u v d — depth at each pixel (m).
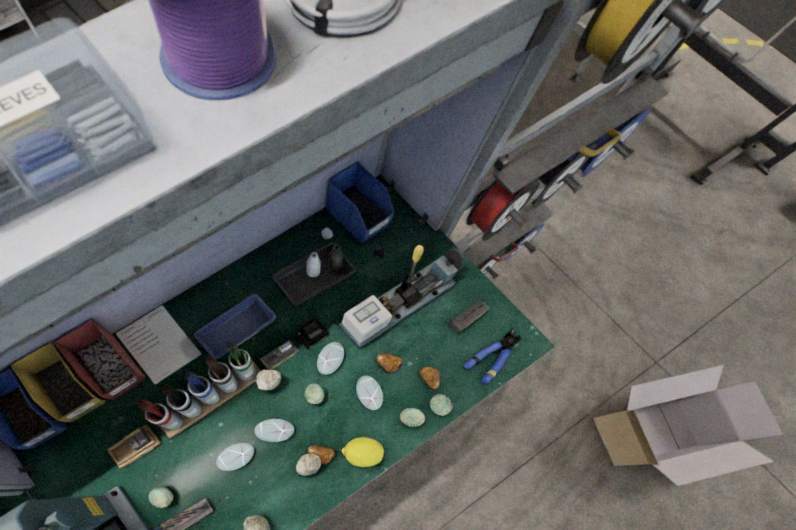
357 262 0.754
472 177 0.662
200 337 0.710
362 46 0.349
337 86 0.339
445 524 1.415
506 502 1.430
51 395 0.667
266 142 0.332
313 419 0.685
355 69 0.343
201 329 0.695
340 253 0.688
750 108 1.842
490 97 0.519
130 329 0.716
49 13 1.897
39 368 0.668
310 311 0.730
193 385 0.600
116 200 0.311
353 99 0.349
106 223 0.307
